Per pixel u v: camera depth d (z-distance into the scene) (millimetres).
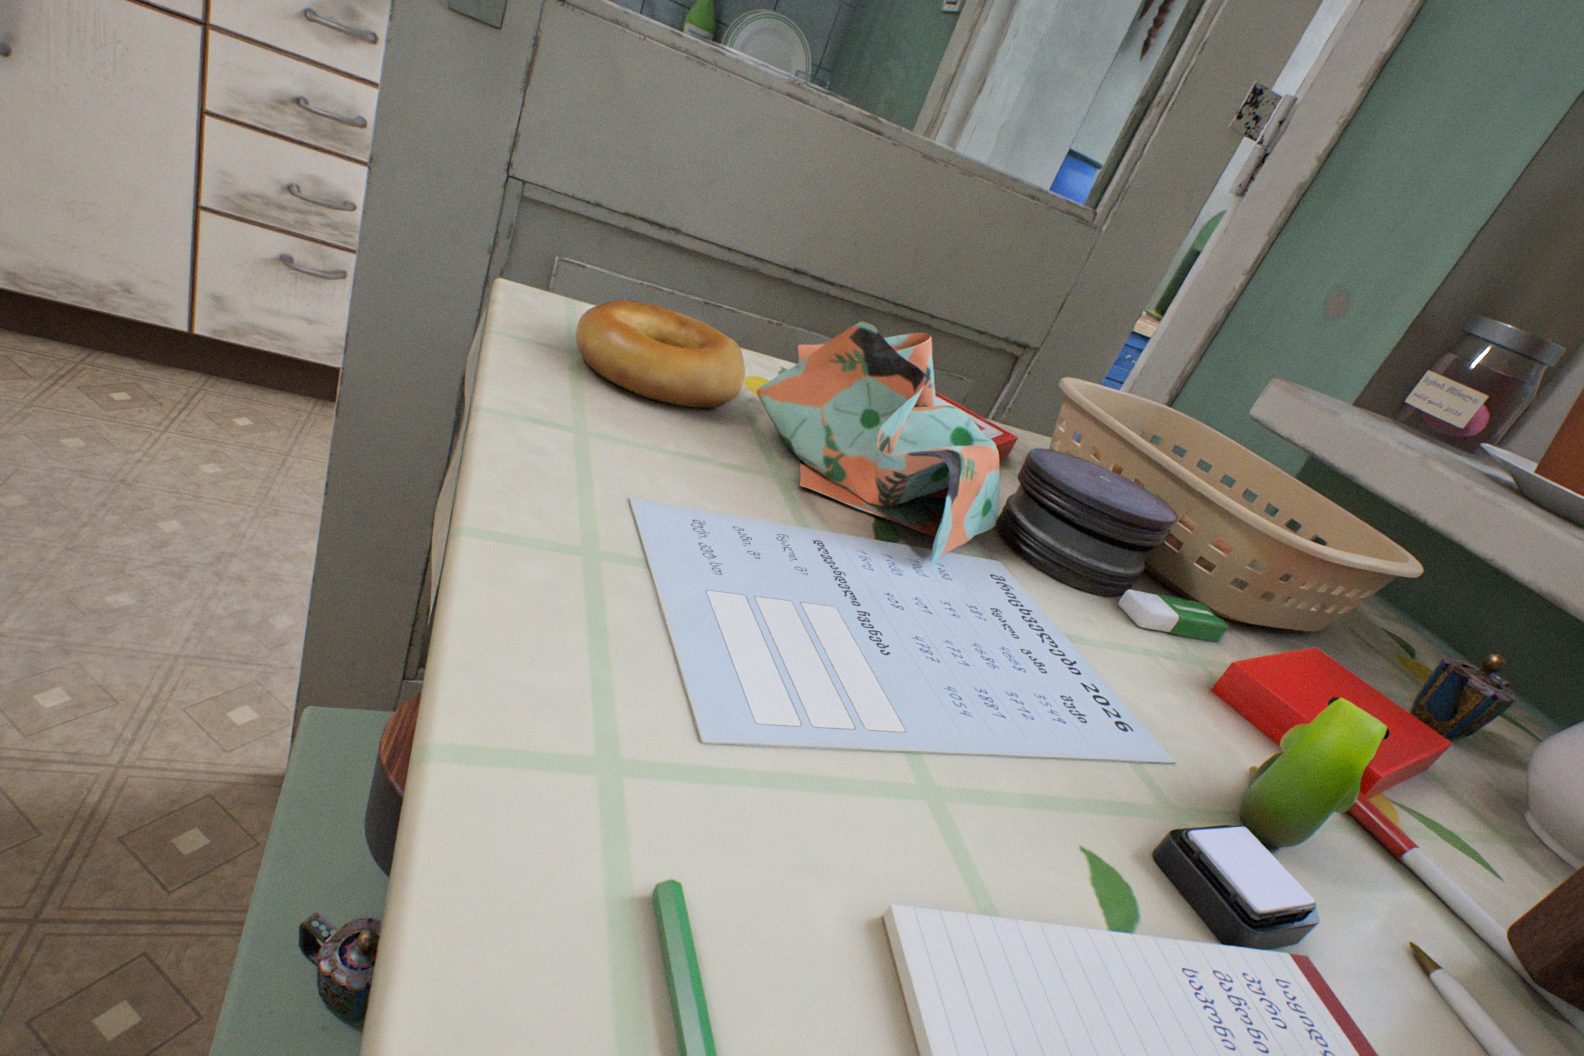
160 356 1734
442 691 239
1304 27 838
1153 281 952
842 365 456
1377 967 285
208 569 1298
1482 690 461
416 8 645
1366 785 371
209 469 1507
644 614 306
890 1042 197
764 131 758
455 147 701
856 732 290
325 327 1730
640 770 241
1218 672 448
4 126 1441
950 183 829
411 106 678
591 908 198
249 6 1431
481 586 286
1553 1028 292
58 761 959
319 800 543
